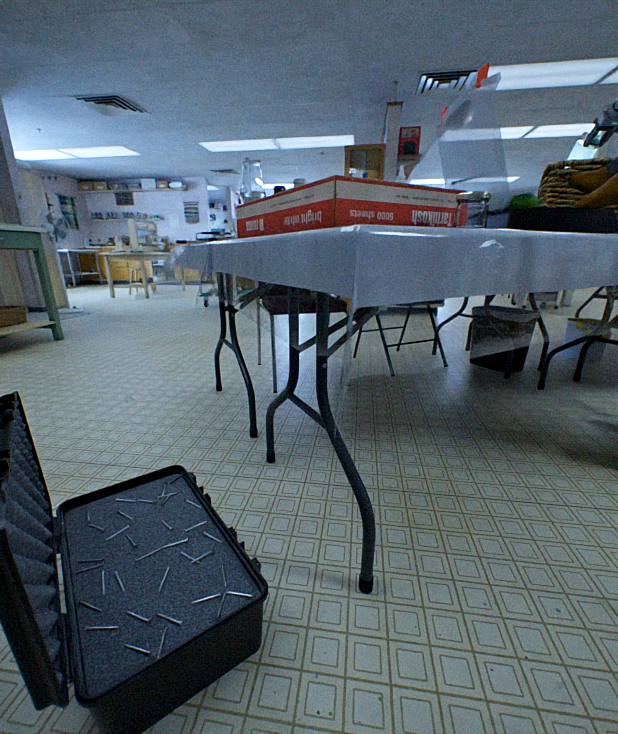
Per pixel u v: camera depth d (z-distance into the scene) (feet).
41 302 14.708
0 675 2.064
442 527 3.165
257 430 4.902
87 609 2.000
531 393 6.160
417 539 3.033
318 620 2.368
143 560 2.318
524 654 2.164
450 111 3.238
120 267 28.892
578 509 3.382
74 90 12.241
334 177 1.811
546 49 9.840
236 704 1.928
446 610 2.431
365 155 12.774
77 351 8.871
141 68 10.793
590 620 2.363
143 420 5.204
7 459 1.570
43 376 7.076
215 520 2.612
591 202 2.661
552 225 2.742
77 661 1.712
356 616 2.393
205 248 3.832
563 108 13.875
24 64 10.548
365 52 9.963
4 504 1.289
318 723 1.850
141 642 1.830
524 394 6.118
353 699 1.949
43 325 9.414
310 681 2.031
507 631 2.296
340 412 5.447
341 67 10.771
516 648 2.197
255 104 13.436
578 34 9.166
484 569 2.745
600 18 8.533
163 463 4.139
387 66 10.717
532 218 2.727
